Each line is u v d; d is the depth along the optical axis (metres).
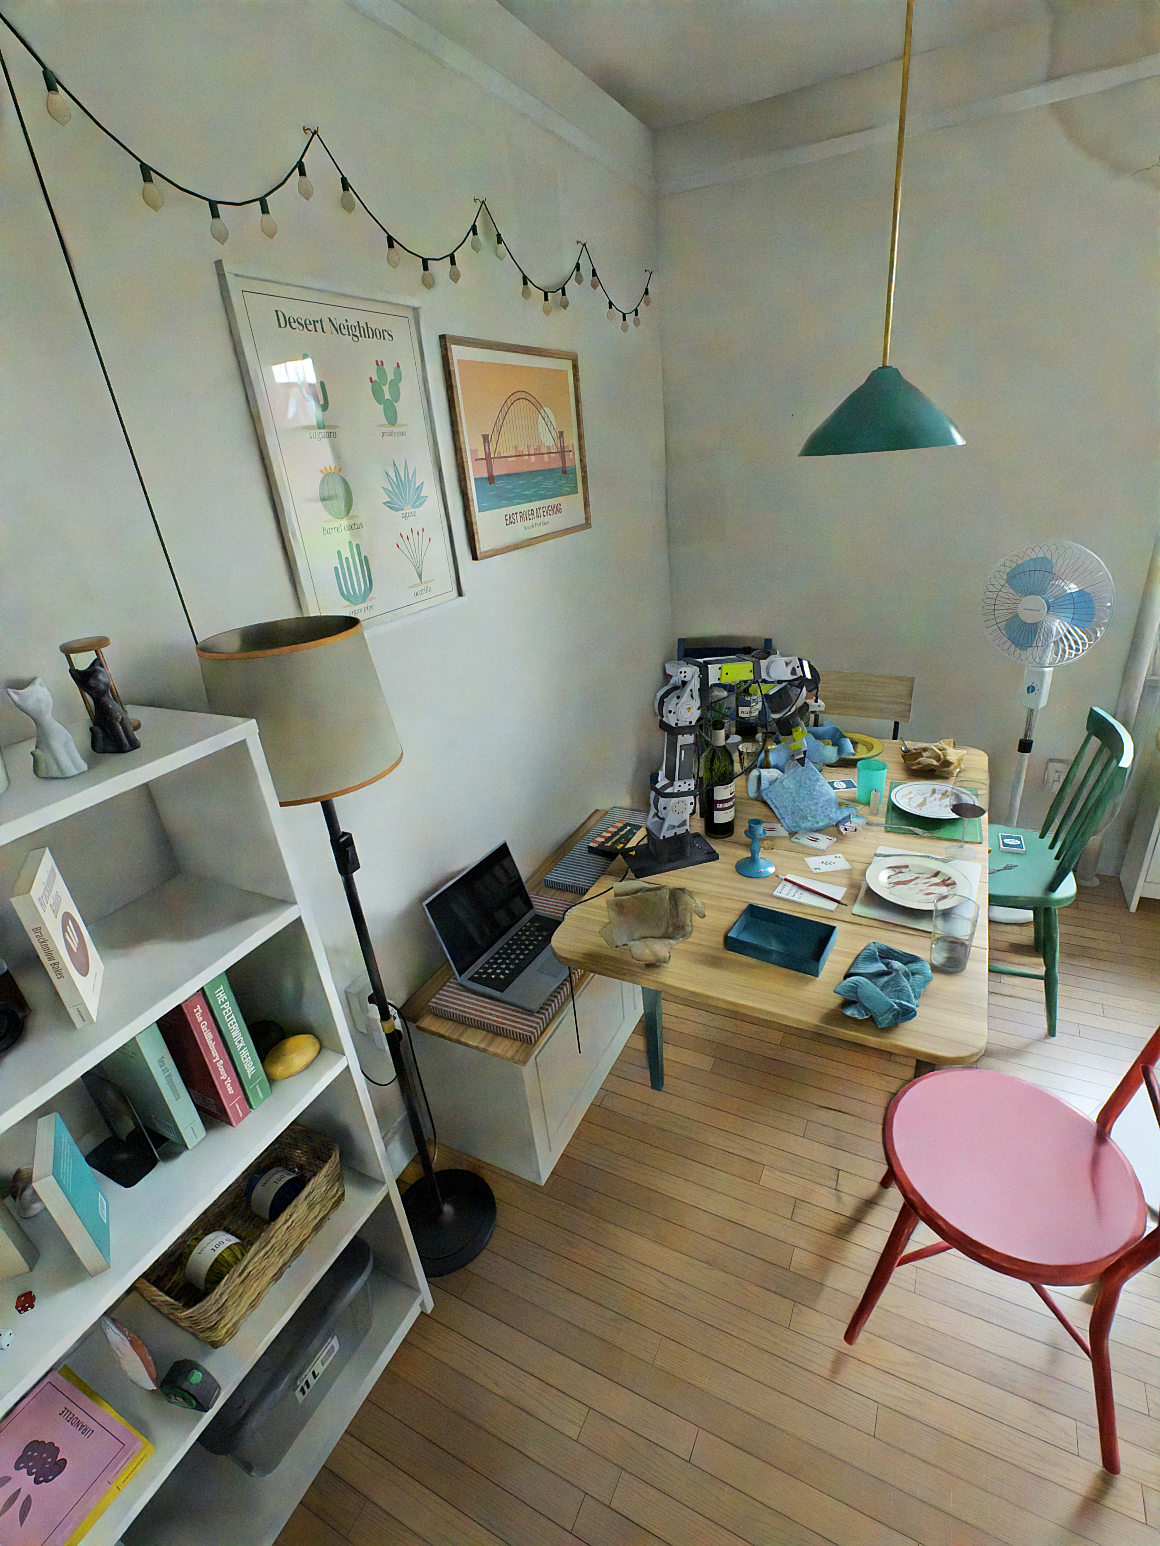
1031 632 2.160
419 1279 1.471
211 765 1.016
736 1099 1.952
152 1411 1.032
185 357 1.101
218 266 1.120
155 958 0.971
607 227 2.205
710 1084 2.005
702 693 1.523
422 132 1.478
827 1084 1.970
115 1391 1.059
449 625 1.756
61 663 1.000
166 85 1.026
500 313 1.785
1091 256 2.050
